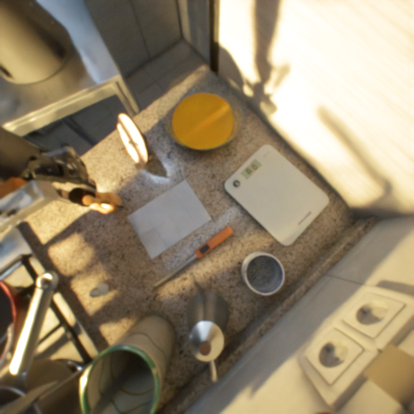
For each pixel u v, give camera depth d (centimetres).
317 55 31.6
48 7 63.1
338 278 37.7
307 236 48.5
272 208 48.1
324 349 26.0
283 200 48.4
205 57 163.2
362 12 24.1
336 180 46.9
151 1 132.9
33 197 22.6
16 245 48.6
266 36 36.5
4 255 48.2
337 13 26.1
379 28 23.9
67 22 61.9
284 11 31.1
